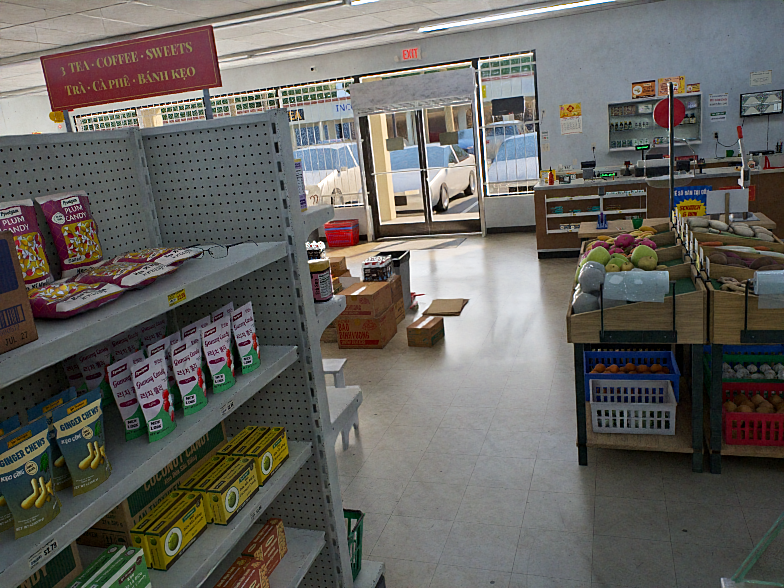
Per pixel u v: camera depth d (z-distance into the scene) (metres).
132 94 1.882
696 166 8.728
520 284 7.003
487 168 10.039
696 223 4.410
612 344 4.145
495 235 10.062
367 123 10.519
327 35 8.455
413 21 8.108
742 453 3.057
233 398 1.567
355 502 3.226
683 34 8.722
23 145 1.521
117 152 1.809
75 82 1.933
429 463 3.518
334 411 2.142
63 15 5.659
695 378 3.036
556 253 8.032
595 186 7.636
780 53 8.435
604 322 3.094
